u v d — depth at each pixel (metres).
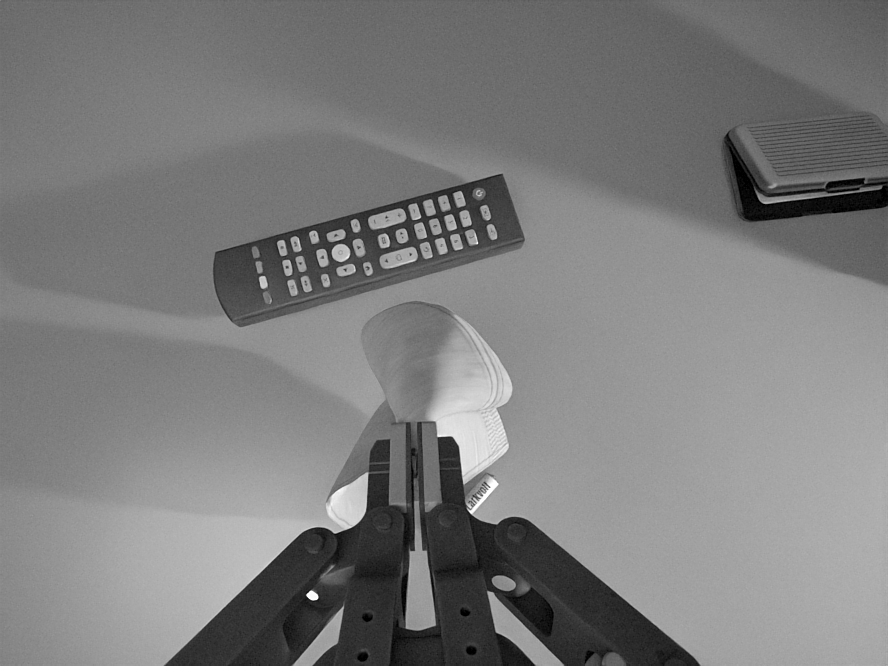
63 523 0.385
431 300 0.413
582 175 0.430
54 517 0.386
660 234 0.422
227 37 0.449
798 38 0.451
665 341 0.409
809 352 0.408
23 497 0.388
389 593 0.142
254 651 0.142
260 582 0.152
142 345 0.406
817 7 0.456
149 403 0.399
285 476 0.391
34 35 0.448
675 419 0.399
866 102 0.442
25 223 0.422
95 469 0.392
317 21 0.452
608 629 0.138
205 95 0.440
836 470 0.394
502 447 0.357
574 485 0.391
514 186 0.428
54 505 0.387
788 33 0.452
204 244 0.420
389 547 0.159
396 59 0.446
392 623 0.136
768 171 0.389
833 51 0.449
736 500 0.390
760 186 0.390
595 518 0.387
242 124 0.436
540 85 0.443
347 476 0.316
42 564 0.381
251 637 0.140
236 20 0.451
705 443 0.396
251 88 0.441
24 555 0.382
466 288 0.415
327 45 0.448
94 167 0.430
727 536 0.386
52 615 0.375
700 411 0.400
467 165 0.431
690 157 0.433
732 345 0.408
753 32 0.452
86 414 0.398
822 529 0.387
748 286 0.416
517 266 0.418
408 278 0.406
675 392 0.402
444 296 0.414
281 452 0.394
